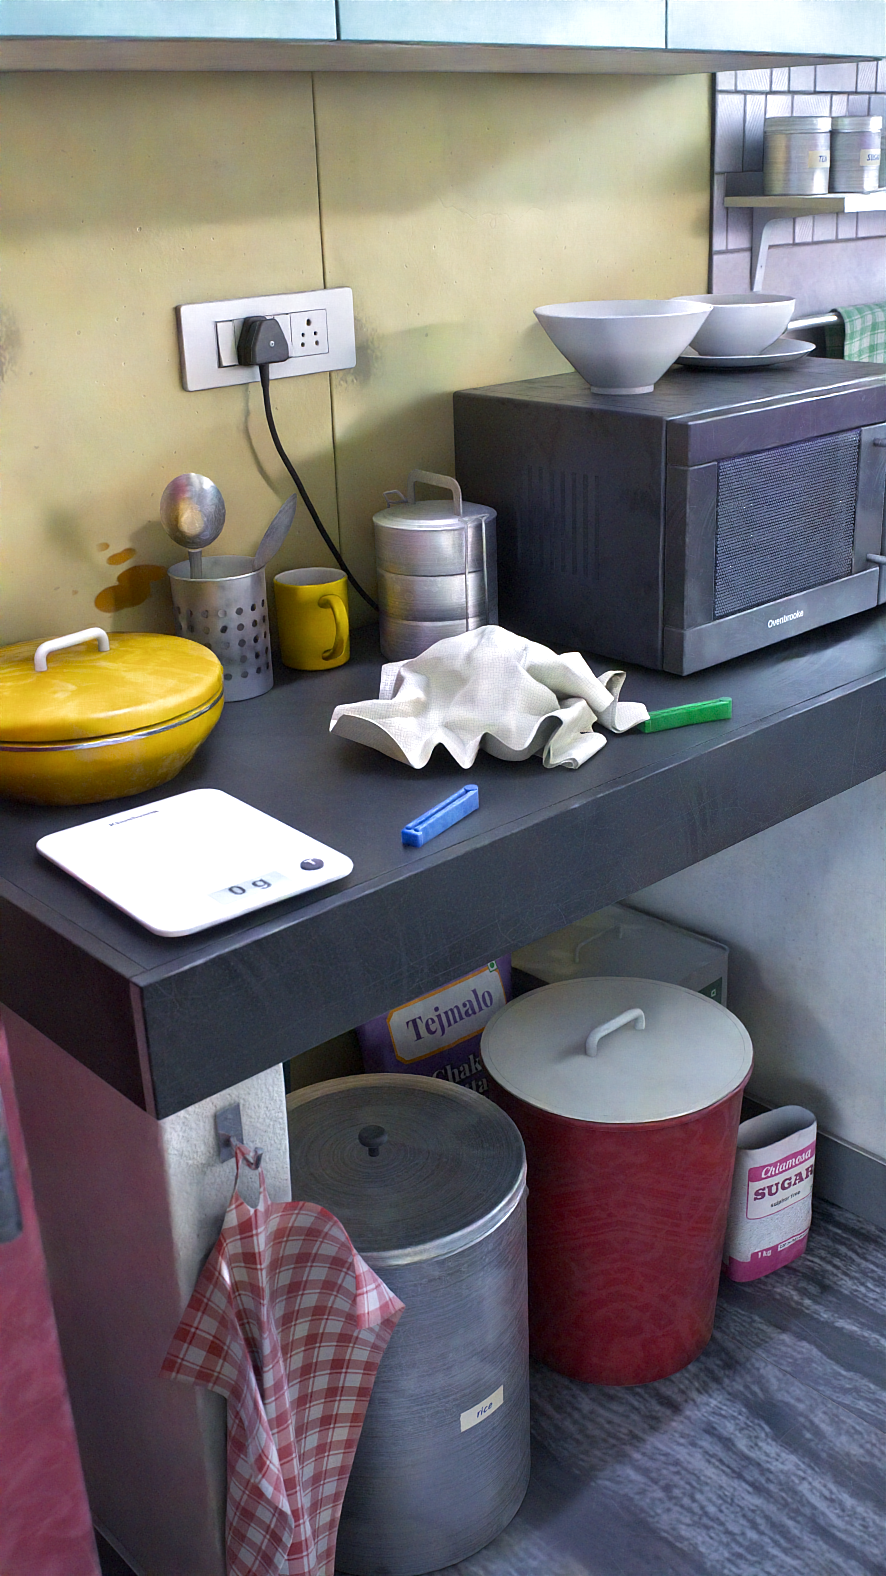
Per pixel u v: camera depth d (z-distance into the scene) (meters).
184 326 1.538
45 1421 0.908
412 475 1.653
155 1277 1.211
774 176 1.988
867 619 1.766
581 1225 1.684
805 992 2.026
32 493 1.484
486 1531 1.571
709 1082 1.662
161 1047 1.062
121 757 1.293
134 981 1.044
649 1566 1.550
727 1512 1.609
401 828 1.264
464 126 1.718
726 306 1.726
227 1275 1.163
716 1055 1.710
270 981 1.115
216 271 1.555
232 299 1.569
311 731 1.486
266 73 1.533
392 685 1.483
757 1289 1.928
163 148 1.480
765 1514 1.604
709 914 2.115
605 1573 1.544
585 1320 1.745
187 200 1.512
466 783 1.349
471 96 1.713
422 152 1.689
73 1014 1.136
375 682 1.617
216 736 1.482
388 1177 1.489
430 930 1.215
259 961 1.102
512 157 1.777
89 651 1.402
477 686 1.397
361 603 1.801
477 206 1.761
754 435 1.528
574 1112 1.621
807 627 1.678
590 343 1.567
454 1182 1.479
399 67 1.565
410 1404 1.460
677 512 1.499
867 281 2.291
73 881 1.193
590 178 1.868
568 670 1.396
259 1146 1.141
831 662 1.625
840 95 2.136
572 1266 1.714
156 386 1.545
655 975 2.025
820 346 2.254
